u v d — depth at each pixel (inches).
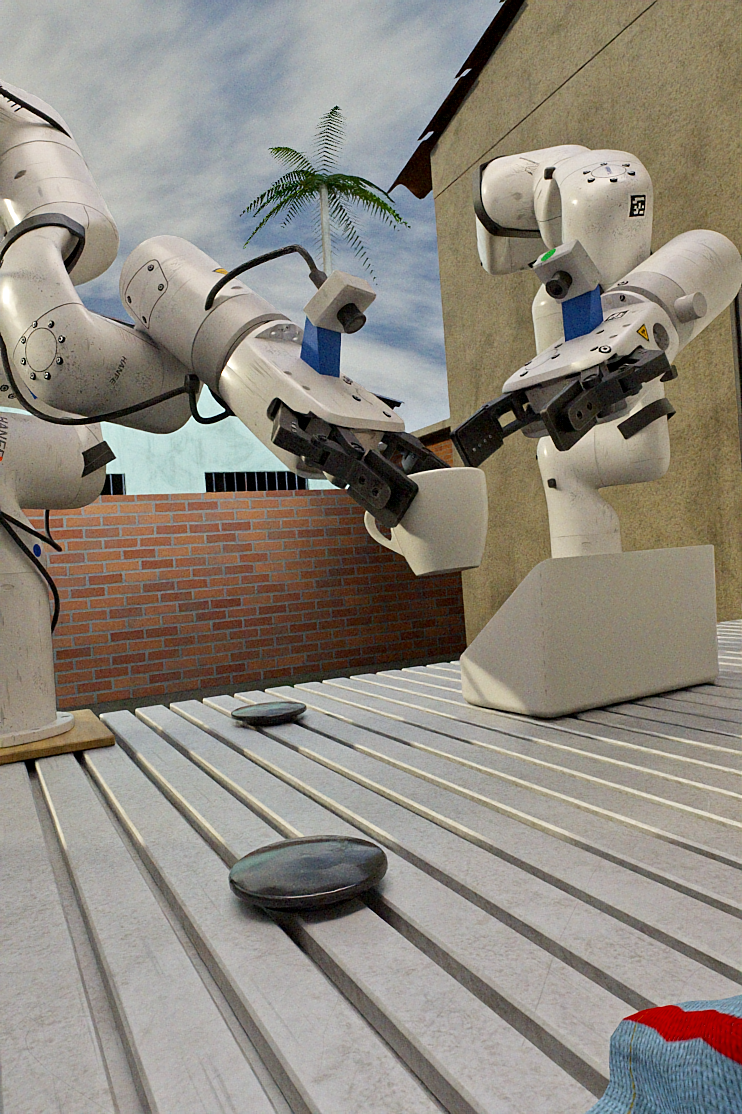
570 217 26.22
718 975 10.89
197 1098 9.15
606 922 12.57
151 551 230.66
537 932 12.59
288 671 247.57
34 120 25.89
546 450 42.43
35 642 29.14
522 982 11.02
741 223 91.18
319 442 18.17
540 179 34.00
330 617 254.58
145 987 11.65
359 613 259.16
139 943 13.03
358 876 13.89
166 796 23.06
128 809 20.48
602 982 11.31
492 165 35.06
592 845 15.88
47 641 29.86
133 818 19.69
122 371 22.30
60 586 219.49
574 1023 10.02
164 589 231.84
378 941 12.47
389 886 14.49
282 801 20.14
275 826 19.07
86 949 13.99
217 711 34.96
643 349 20.93
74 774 24.60
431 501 18.13
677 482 101.61
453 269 145.76
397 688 36.16
